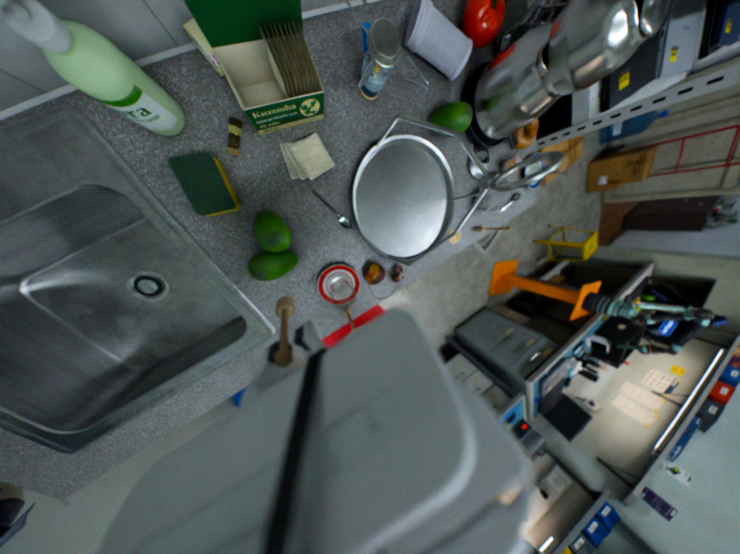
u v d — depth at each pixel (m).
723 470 0.919
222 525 0.062
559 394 1.495
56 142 0.224
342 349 0.094
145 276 0.423
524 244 2.061
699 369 1.290
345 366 0.086
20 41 0.160
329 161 0.341
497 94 0.348
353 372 0.082
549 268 2.418
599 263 1.895
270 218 0.302
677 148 1.718
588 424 1.345
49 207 0.245
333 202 0.381
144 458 0.662
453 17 0.358
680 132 1.657
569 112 0.576
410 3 0.325
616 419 1.297
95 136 0.235
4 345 0.303
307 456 0.067
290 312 0.188
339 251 0.417
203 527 0.064
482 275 1.944
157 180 0.275
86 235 0.341
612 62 0.240
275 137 0.315
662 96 0.380
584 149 1.983
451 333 2.036
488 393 1.382
